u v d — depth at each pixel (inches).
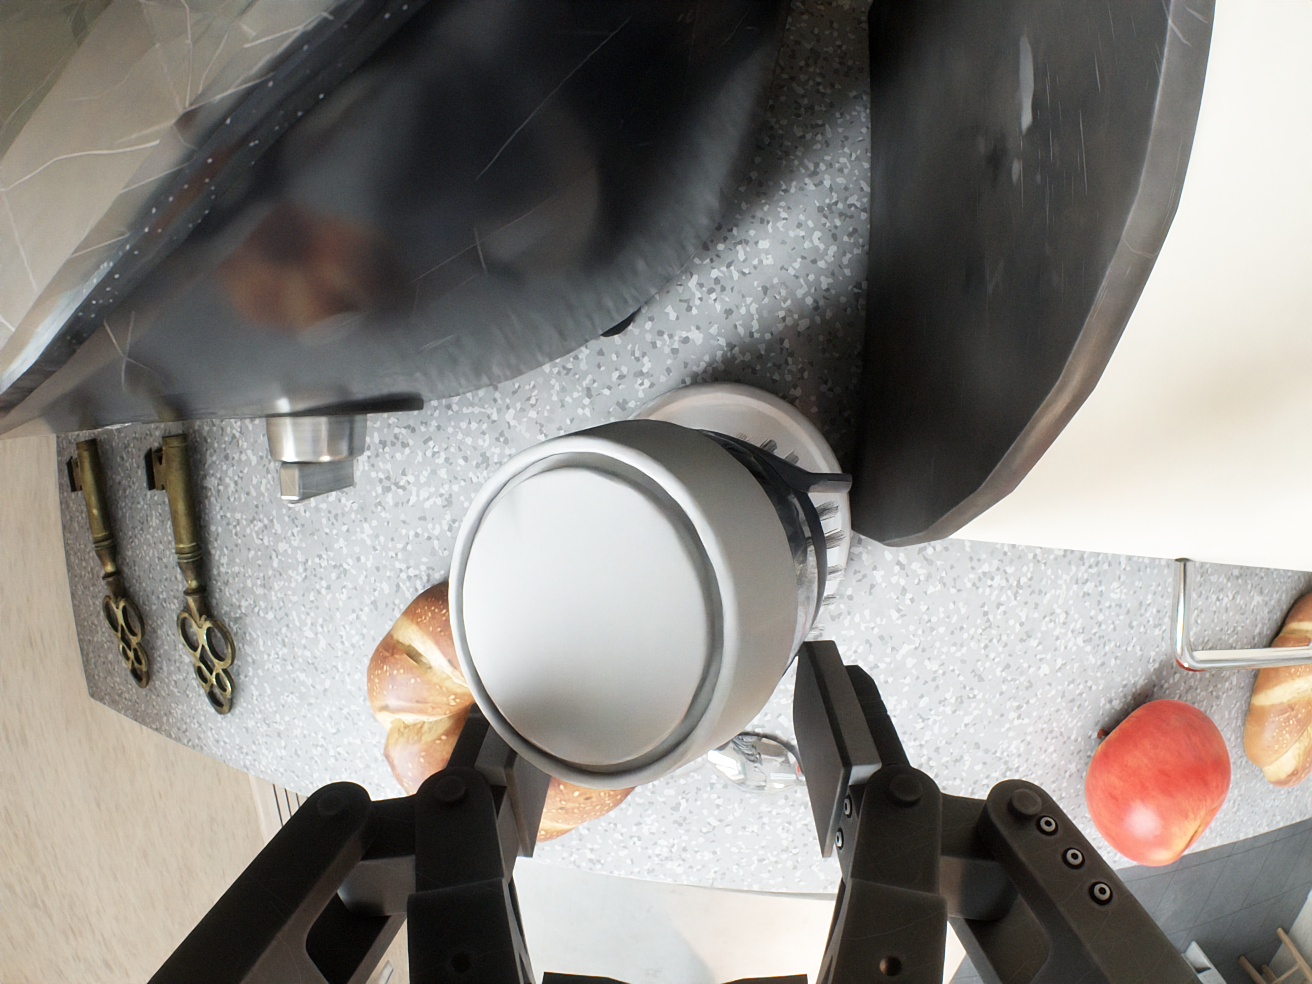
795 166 7.38
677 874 9.26
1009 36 3.09
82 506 10.03
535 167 2.45
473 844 2.78
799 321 7.71
